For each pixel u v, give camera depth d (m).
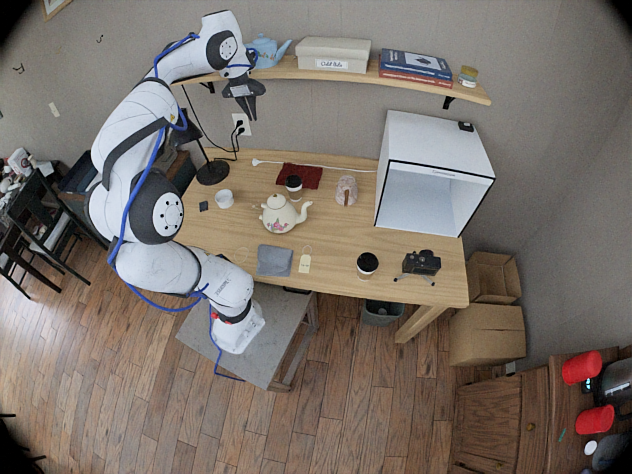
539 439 0.474
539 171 0.953
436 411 1.200
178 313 1.551
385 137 0.900
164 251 0.441
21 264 1.154
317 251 0.931
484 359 1.134
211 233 0.982
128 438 1.042
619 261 0.618
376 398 1.270
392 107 0.908
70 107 1.021
